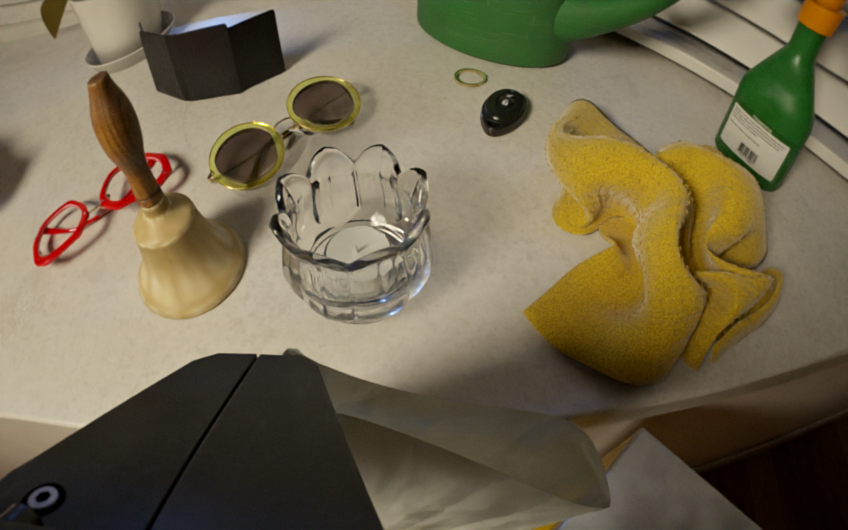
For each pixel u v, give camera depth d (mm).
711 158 293
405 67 452
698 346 263
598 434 388
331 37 487
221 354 110
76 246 322
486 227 340
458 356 284
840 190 395
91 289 300
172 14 507
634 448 269
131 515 54
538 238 336
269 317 295
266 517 60
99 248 321
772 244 343
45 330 277
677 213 264
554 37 429
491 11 413
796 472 774
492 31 430
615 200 331
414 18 514
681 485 254
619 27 386
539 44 432
